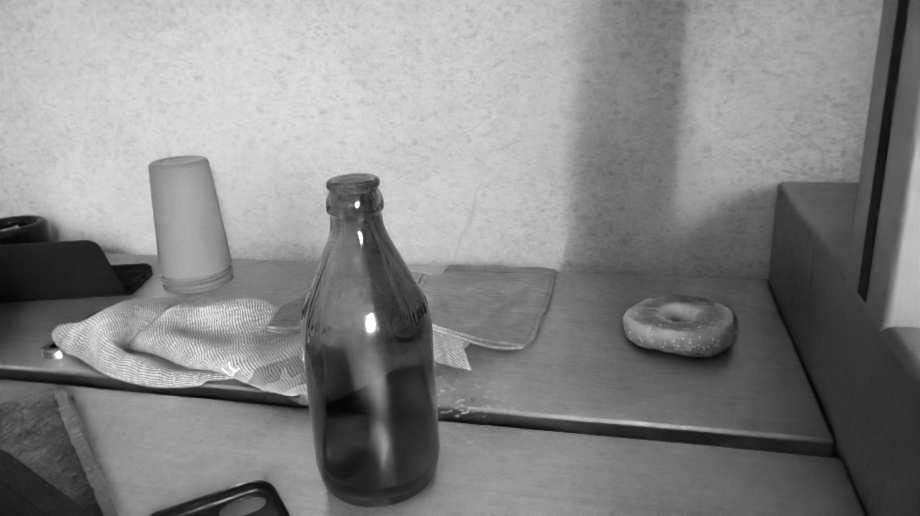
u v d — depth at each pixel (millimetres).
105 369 579
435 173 803
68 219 947
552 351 586
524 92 750
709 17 685
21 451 463
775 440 460
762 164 716
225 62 821
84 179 920
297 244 875
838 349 454
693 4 685
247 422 503
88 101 882
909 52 350
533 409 502
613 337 606
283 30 792
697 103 713
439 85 770
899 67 362
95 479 432
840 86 677
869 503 384
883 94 386
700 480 419
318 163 834
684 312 592
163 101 857
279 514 403
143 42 838
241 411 518
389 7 756
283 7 784
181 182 723
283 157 842
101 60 859
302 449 468
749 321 624
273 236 880
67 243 680
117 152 895
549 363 566
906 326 371
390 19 760
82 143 904
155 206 736
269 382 517
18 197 955
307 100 812
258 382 525
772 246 695
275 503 412
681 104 717
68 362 608
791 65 682
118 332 596
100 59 859
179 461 461
